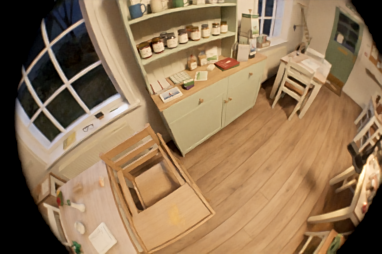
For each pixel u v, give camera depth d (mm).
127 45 755
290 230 851
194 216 530
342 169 1093
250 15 931
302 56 1622
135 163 791
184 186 633
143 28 738
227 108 1426
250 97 1653
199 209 552
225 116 1514
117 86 983
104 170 711
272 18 1597
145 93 1094
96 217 494
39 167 561
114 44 691
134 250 402
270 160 1407
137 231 471
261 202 1119
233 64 1120
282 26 1863
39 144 591
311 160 1306
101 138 953
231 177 1337
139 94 1061
